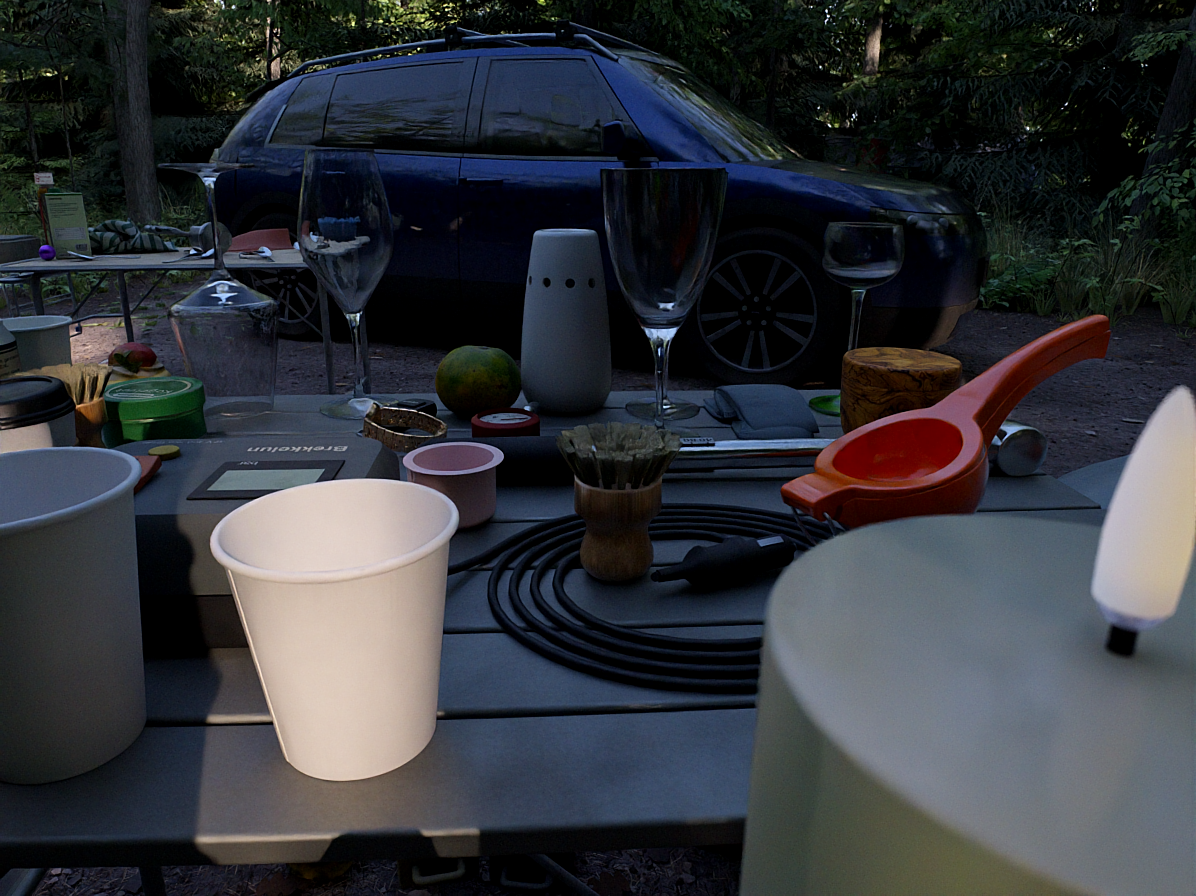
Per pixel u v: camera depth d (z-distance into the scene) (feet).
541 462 1.943
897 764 0.214
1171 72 25.123
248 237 8.389
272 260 7.140
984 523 0.367
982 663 0.259
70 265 6.928
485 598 1.447
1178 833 0.189
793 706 0.246
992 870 0.188
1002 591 0.306
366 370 9.088
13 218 30.841
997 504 1.885
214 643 1.244
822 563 0.328
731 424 2.486
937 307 11.192
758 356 12.137
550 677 1.219
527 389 2.571
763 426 2.363
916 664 0.259
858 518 1.548
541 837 0.939
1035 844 0.187
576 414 2.577
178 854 0.912
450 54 13.288
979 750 0.219
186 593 1.211
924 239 10.730
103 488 1.089
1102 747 0.220
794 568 0.323
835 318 11.051
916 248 10.720
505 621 1.342
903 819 0.205
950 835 0.194
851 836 0.223
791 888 0.255
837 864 0.230
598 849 0.952
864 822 0.217
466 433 2.377
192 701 1.149
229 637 1.239
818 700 0.241
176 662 1.241
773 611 0.291
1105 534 0.257
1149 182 20.920
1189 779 0.207
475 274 13.316
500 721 1.119
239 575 0.902
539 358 2.502
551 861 2.961
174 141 39.762
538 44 30.018
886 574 0.319
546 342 2.478
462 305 13.704
